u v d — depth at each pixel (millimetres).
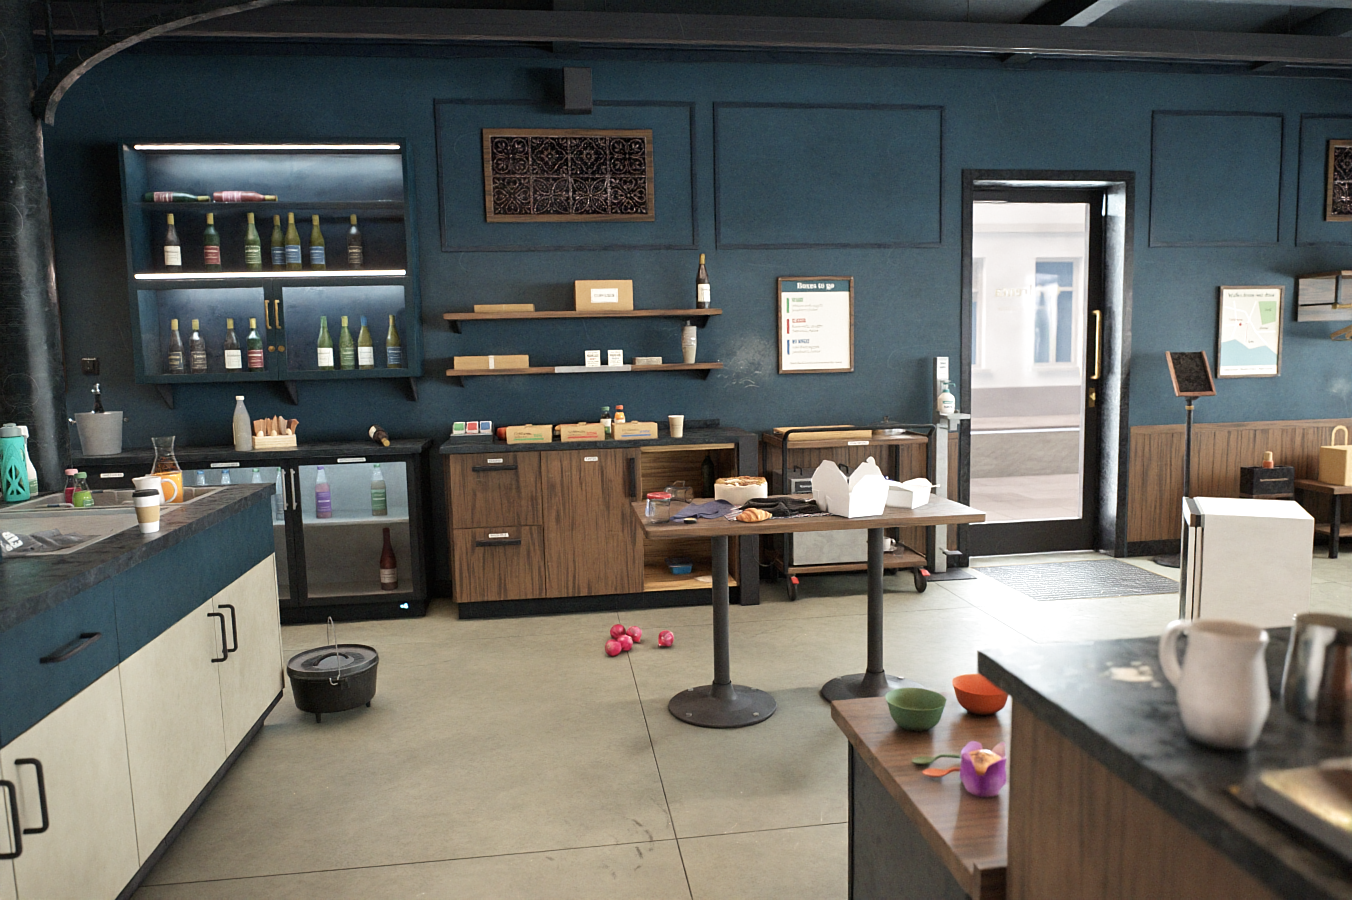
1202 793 873
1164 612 4472
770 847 2449
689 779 2853
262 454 4443
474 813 2668
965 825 1492
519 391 5023
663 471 5168
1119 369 5503
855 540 4867
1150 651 1280
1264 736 994
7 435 2940
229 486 3200
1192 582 3614
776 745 3083
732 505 3423
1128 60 5266
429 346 4931
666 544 5216
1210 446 5635
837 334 5225
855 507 3134
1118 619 4380
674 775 2882
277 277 4531
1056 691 1142
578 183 4939
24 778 1715
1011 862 1290
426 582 4681
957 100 5182
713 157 5030
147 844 2211
